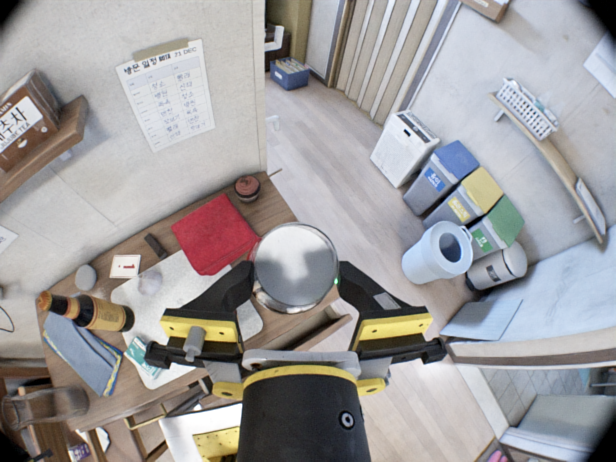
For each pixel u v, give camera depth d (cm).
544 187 86.1
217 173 52.2
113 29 16.1
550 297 69.3
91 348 34.7
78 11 11.3
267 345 53.3
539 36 49.7
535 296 81.1
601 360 30.1
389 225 150.1
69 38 13.0
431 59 110.1
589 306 42.8
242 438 6.6
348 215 150.0
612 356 26.1
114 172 33.7
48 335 33.2
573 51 39.4
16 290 30.9
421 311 11.7
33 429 18.1
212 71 30.5
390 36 129.5
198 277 46.5
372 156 167.9
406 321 11.1
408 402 103.4
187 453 50.9
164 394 35.5
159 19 18.9
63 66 15.0
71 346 34.0
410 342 11.3
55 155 16.7
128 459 46.2
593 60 33.0
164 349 10.7
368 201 156.4
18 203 21.7
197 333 10.1
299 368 8.4
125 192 38.9
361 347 11.2
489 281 120.4
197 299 13.3
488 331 89.8
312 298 19.2
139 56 21.5
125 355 37.3
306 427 6.2
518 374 109.2
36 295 37.7
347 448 5.8
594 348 33.7
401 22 116.1
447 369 112.3
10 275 27.4
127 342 38.2
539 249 100.7
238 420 59.2
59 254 36.4
